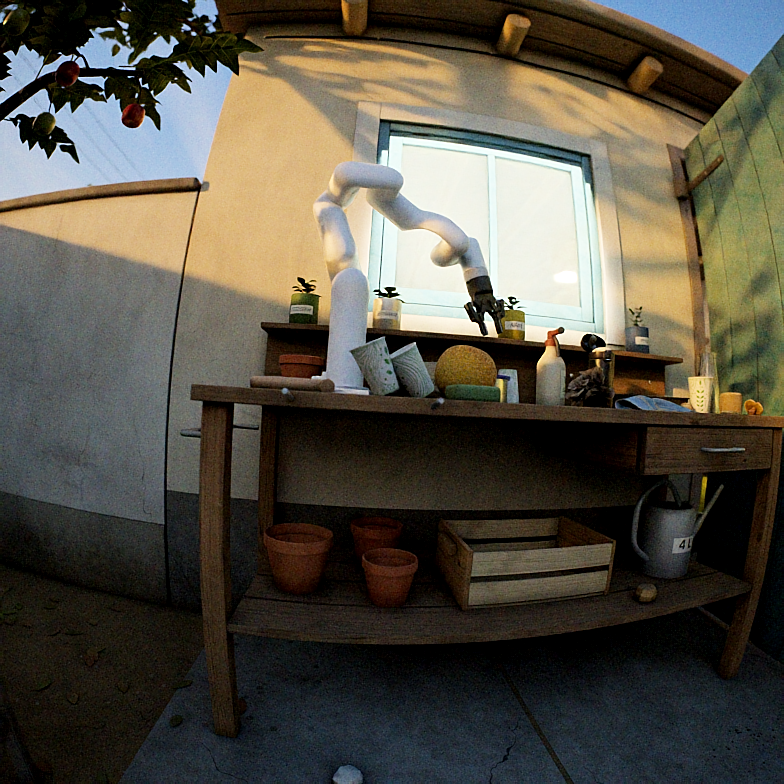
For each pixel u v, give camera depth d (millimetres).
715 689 746
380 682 972
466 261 1162
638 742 633
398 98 1417
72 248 1291
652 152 1497
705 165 1299
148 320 1302
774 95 792
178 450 1285
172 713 713
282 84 1389
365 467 1327
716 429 781
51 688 649
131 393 1283
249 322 1327
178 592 1253
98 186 1287
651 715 718
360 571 1068
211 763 586
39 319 1266
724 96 1399
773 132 855
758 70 823
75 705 627
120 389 1281
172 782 505
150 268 1312
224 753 624
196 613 1237
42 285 1274
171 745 608
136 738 596
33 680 648
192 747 619
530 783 573
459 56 1454
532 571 868
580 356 1361
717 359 1342
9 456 1224
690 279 1460
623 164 1476
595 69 1509
